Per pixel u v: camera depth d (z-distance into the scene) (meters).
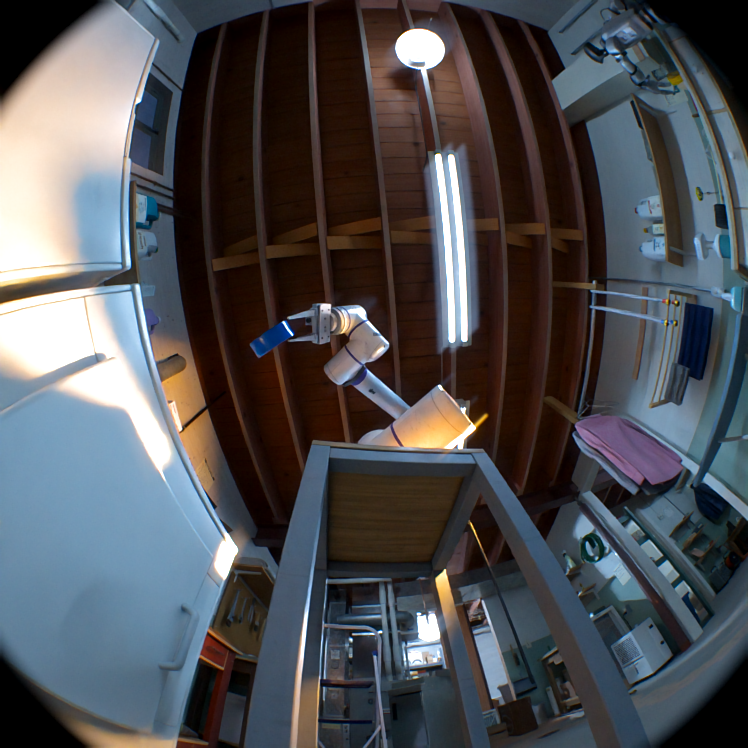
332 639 2.071
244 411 1.947
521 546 0.285
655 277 1.142
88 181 0.204
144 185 0.984
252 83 1.194
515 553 0.293
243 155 1.453
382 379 2.096
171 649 0.225
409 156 1.539
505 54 0.965
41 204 0.127
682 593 1.108
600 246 1.651
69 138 0.118
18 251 0.113
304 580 0.223
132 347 0.372
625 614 1.061
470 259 1.815
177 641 0.249
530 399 2.121
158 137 1.002
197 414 1.634
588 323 2.006
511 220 1.712
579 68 0.690
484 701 1.334
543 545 0.273
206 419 1.786
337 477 0.498
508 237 1.567
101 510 0.226
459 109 1.381
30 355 0.156
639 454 0.988
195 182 1.481
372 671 1.666
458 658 0.346
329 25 0.972
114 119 0.191
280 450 2.274
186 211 1.557
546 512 2.810
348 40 1.075
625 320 1.529
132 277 0.858
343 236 1.583
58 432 0.182
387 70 1.235
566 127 1.202
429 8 0.842
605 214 1.439
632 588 1.144
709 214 0.526
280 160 1.500
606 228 1.484
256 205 1.416
